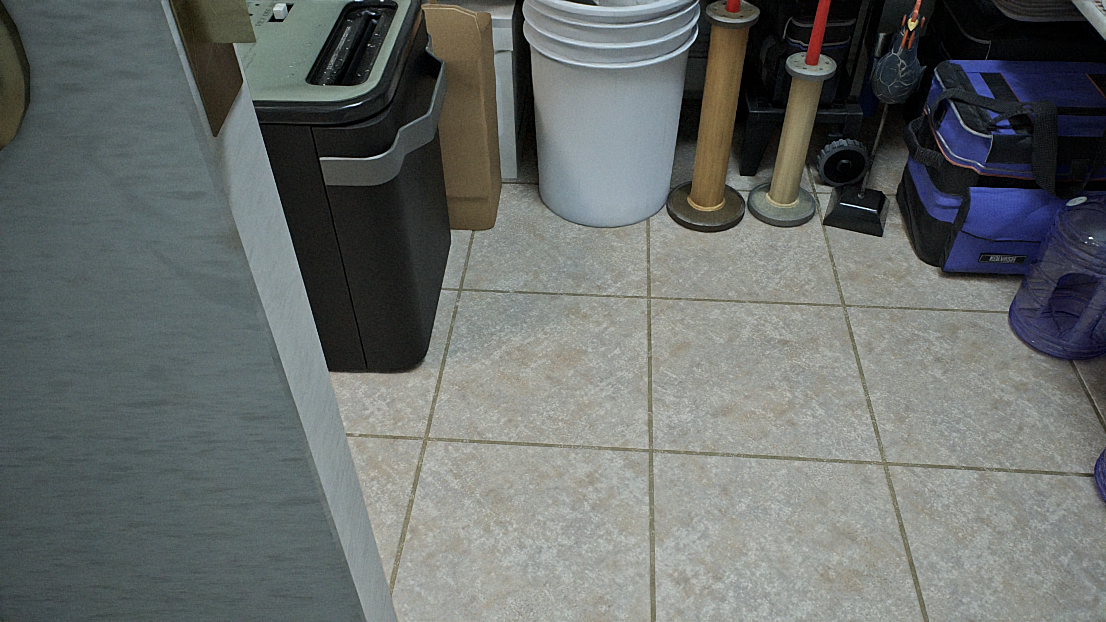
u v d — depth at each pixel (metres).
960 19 1.593
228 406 0.241
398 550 1.119
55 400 0.237
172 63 0.170
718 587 1.074
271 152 1.070
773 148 1.809
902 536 1.125
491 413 1.286
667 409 1.287
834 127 1.867
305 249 1.176
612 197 1.566
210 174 0.188
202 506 0.274
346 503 0.302
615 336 1.402
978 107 1.377
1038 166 1.336
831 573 1.086
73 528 0.280
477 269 1.532
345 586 0.310
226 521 0.280
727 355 1.368
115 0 0.161
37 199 0.192
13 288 0.209
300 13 1.212
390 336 1.286
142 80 0.172
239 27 0.177
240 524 0.281
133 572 0.299
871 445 1.233
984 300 1.455
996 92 1.413
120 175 0.188
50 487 0.265
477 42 1.488
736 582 1.078
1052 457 1.215
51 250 0.201
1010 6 1.473
